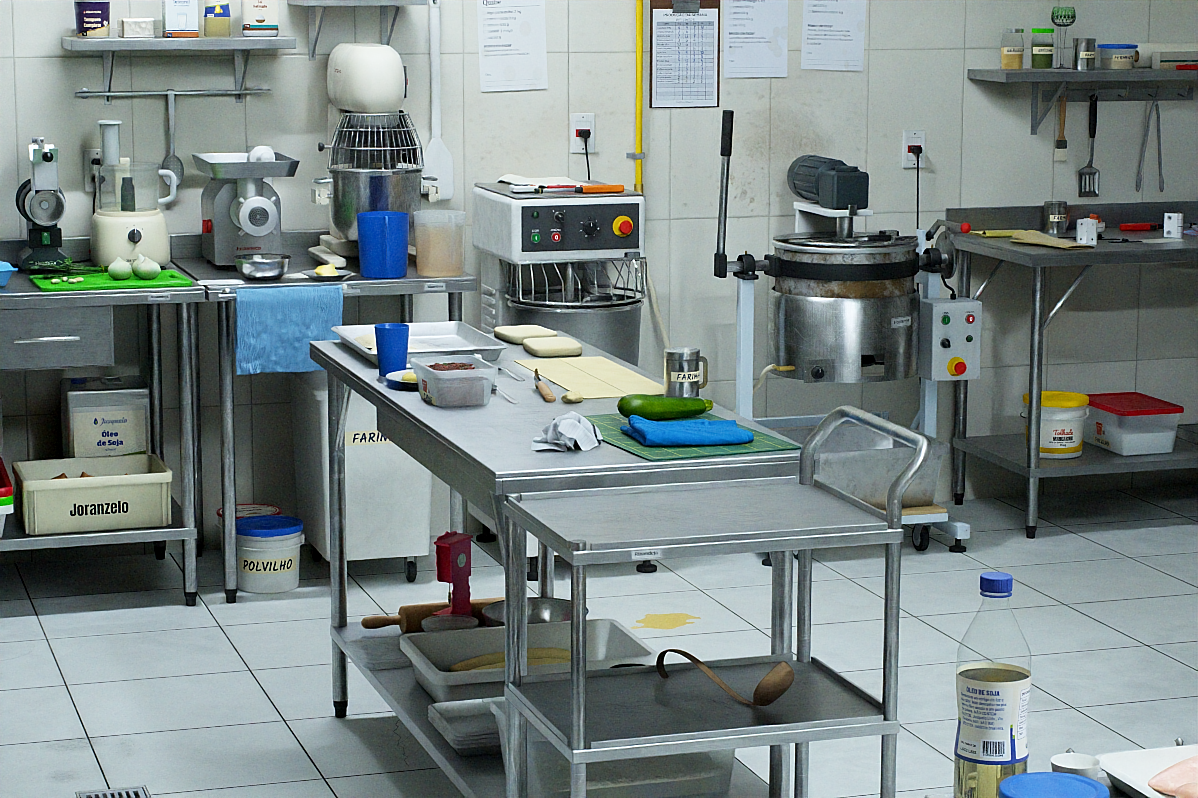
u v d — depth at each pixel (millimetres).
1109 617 6967
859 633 6796
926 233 7951
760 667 4545
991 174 8311
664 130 7950
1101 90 8378
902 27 8135
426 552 7293
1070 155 8386
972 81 8238
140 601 7114
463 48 7717
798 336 7559
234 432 7694
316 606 7064
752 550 4101
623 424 4860
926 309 7741
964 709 2653
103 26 7230
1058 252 7744
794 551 7626
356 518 7210
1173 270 8569
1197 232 8262
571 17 7802
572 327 7265
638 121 7874
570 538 4104
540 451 4612
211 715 6049
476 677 5266
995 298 8387
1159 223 8494
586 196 7363
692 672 4512
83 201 7450
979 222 8296
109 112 7431
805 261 7529
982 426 8448
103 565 7533
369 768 5657
